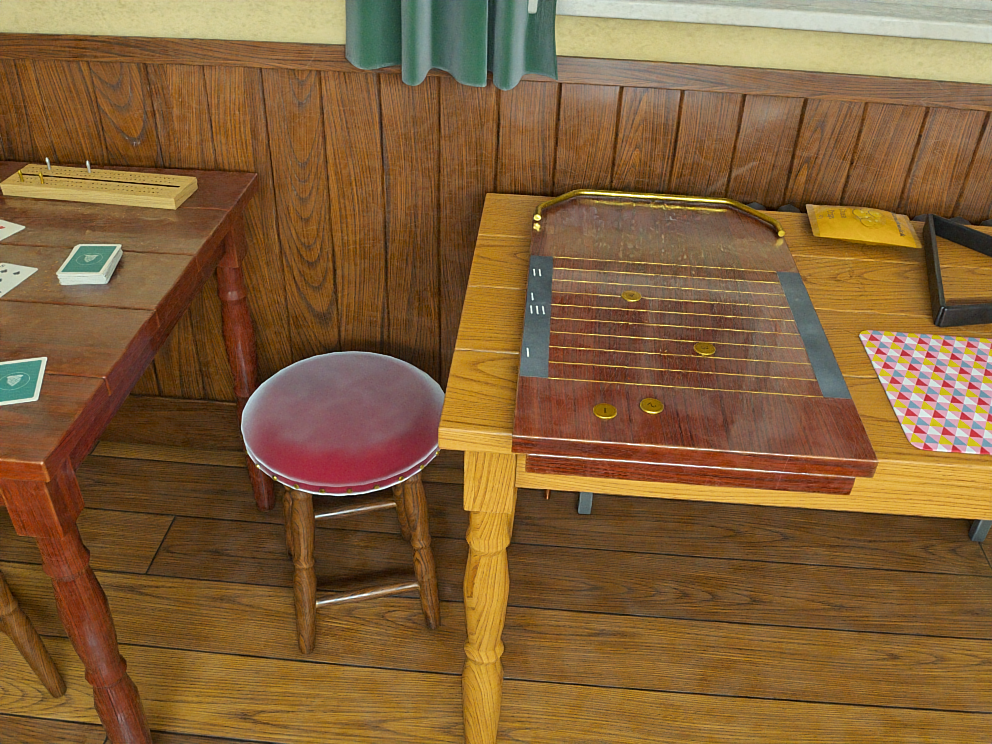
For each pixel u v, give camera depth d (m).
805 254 1.312
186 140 1.625
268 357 1.892
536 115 1.550
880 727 1.500
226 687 1.529
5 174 1.490
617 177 1.604
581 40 1.471
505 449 0.960
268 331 1.854
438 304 1.788
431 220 1.681
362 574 1.751
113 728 1.219
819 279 1.250
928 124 1.505
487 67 1.475
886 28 1.383
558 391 0.971
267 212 1.697
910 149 1.532
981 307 1.145
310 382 1.486
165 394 1.970
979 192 1.565
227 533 1.828
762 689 1.559
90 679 1.167
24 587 1.690
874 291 1.227
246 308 1.609
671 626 1.669
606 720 1.501
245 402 1.712
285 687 1.534
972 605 1.727
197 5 1.483
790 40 1.444
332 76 1.538
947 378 1.053
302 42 1.507
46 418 0.959
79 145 1.644
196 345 1.893
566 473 0.933
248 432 1.406
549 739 1.469
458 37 1.383
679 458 0.908
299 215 1.696
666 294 1.151
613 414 0.937
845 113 1.506
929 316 1.178
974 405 1.010
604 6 1.400
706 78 1.481
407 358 1.866
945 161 1.539
